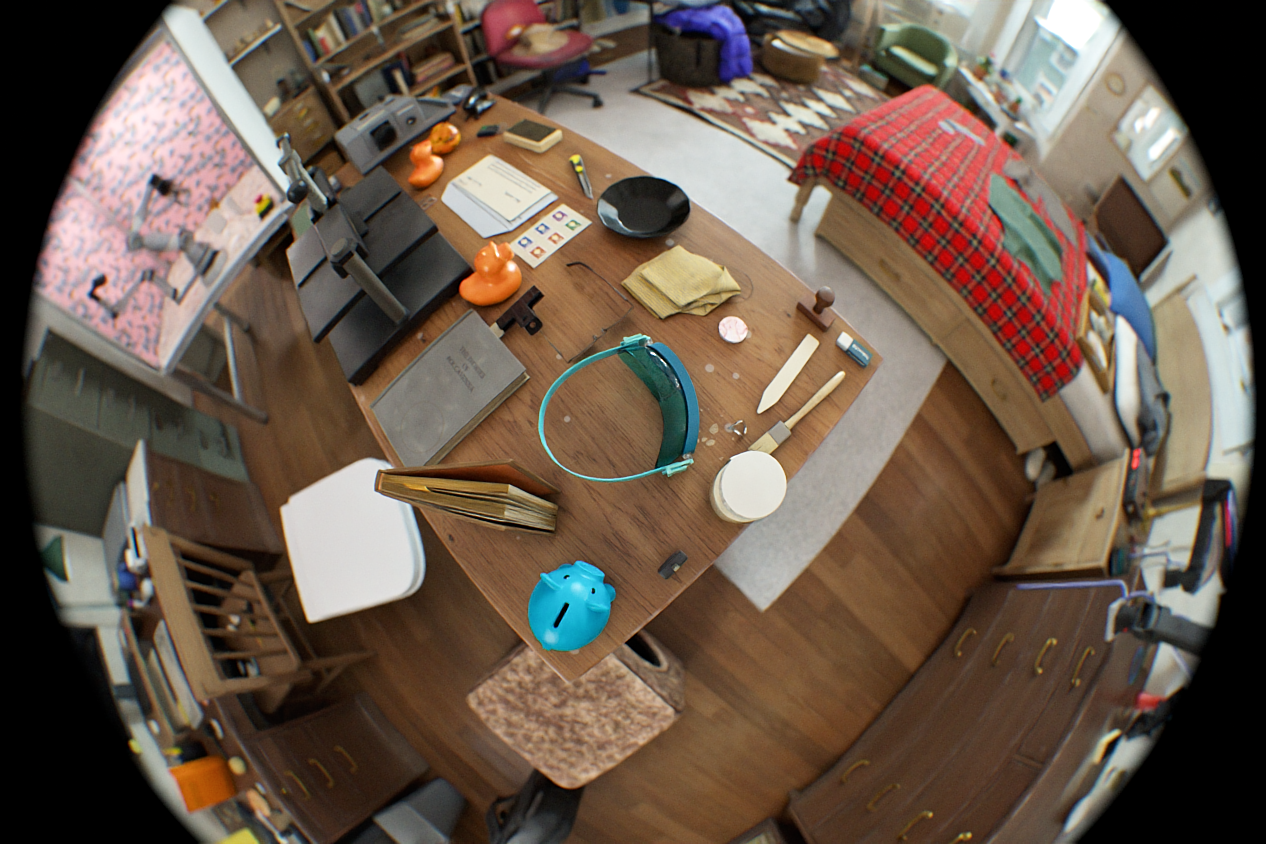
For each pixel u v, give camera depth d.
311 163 1.515
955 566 1.173
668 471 0.482
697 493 0.524
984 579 1.139
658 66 2.014
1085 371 0.799
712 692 1.103
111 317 0.428
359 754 0.754
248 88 0.885
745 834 0.860
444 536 0.511
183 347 0.774
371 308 0.582
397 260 0.505
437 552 1.260
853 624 1.147
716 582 1.222
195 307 0.779
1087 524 0.703
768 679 1.107
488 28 1.383
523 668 0.778
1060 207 1.073
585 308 0.608
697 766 1.006
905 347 1.447
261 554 1.105
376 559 0.836
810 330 0.591
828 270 1.558
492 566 0.499
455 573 1.239
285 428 1.410
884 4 1.820
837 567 1.215
